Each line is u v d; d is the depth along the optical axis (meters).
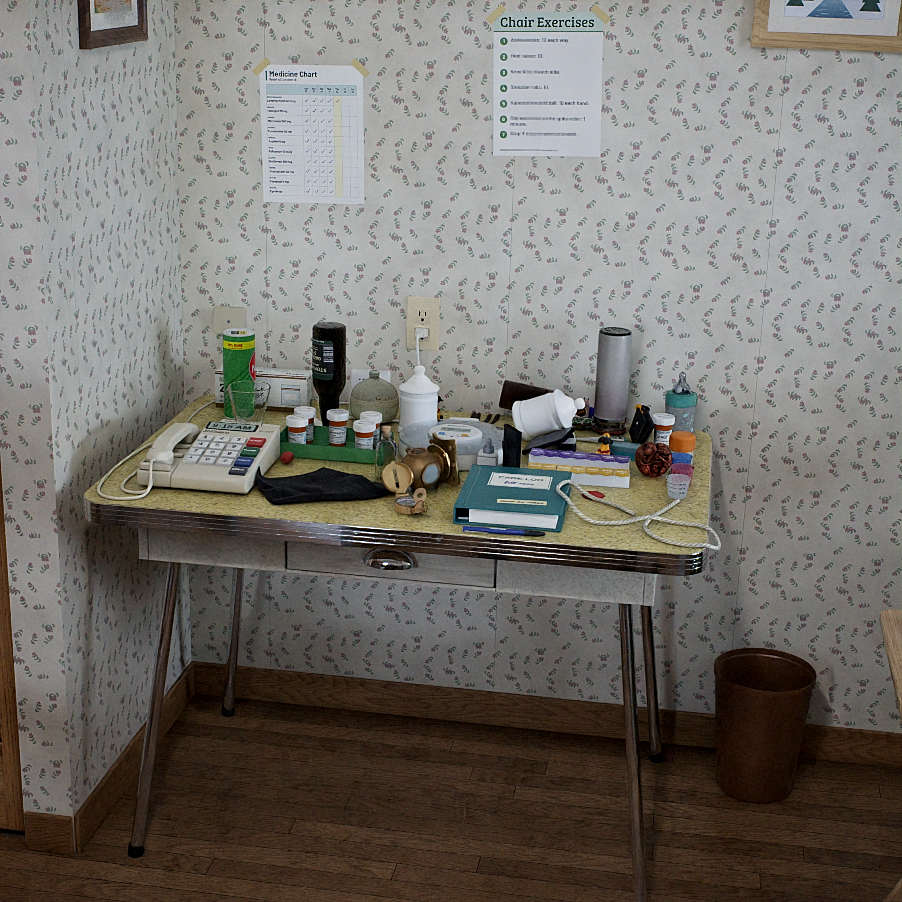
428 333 3.310
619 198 3.164
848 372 3.194
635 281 3.210
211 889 2.924
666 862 3.052
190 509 2.723
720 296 3.190
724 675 3.337
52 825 3.003
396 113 3.188
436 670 3.558
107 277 2.959
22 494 2.808
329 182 3.254
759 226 3.135
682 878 3.001
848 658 3.382
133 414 3.153
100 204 2.897
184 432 2.911
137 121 3.048
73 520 2.888
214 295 3.373
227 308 3.359
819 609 3.359
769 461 3.278
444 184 3.216
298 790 3.271
